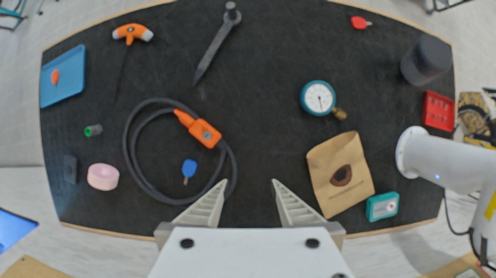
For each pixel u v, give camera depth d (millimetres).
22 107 1120
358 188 404
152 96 363
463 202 559
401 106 375
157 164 398
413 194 431
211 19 328
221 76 359
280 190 167
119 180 405
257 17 329
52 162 388
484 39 987
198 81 354
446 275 253
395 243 420
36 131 1200
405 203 436
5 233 422
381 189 423
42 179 882
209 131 360
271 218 432
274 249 72
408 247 393
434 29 1052
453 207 539
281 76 361
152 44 335
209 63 341
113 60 337
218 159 398
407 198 433
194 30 333
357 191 405
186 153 394
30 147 1234
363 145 396
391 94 369
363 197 414
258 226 437
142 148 388
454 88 358
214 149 393
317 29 336
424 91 365
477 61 1085
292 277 57
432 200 440
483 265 145
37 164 1280
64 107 354
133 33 310
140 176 393
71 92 344
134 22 318
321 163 368
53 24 943
